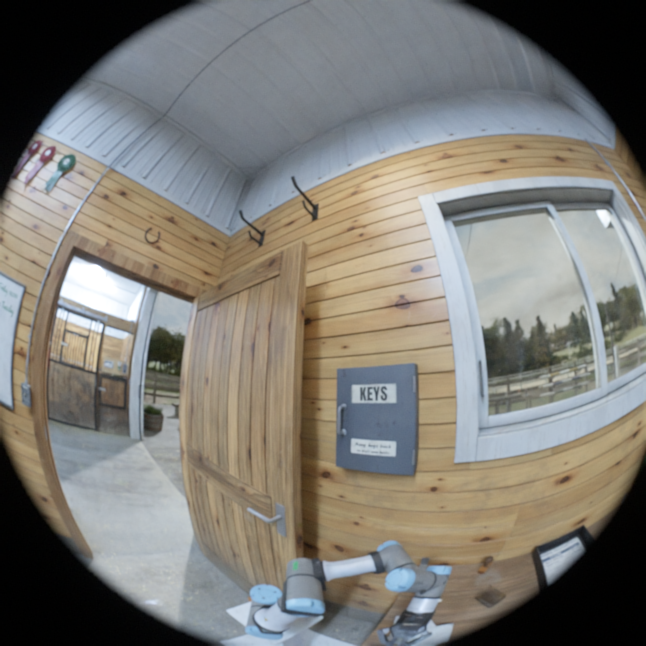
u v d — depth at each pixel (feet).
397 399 2.004
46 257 1.301
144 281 3.591
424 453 1.887
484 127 2.294
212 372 3.267
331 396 2.677
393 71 2.689
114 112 1.539
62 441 3.187
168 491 4.967
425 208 2.602
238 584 1.614
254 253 4.597
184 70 1.841
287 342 2.398
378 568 0.760
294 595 0.477
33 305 1.081
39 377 1.054
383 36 1.574
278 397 2.262
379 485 1.997
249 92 3.295
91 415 6.784
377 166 3.406
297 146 5.432
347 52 2.249
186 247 4.463
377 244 2.939
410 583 0.494
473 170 2.344
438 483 1.677
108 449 5.732
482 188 2.171
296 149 5.384
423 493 1.715
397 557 0.808
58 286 1.662
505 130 2.006
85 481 2.316
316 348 3.005
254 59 2.252
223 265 5.336
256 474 2.176
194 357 3.820
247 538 1.938
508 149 2.004
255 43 1.711
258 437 2.312
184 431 3.469
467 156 2.437
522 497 1.051
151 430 11.695
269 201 5.056
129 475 4.668
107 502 2.256
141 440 9.106
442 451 1.794
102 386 8.233
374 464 1.897
